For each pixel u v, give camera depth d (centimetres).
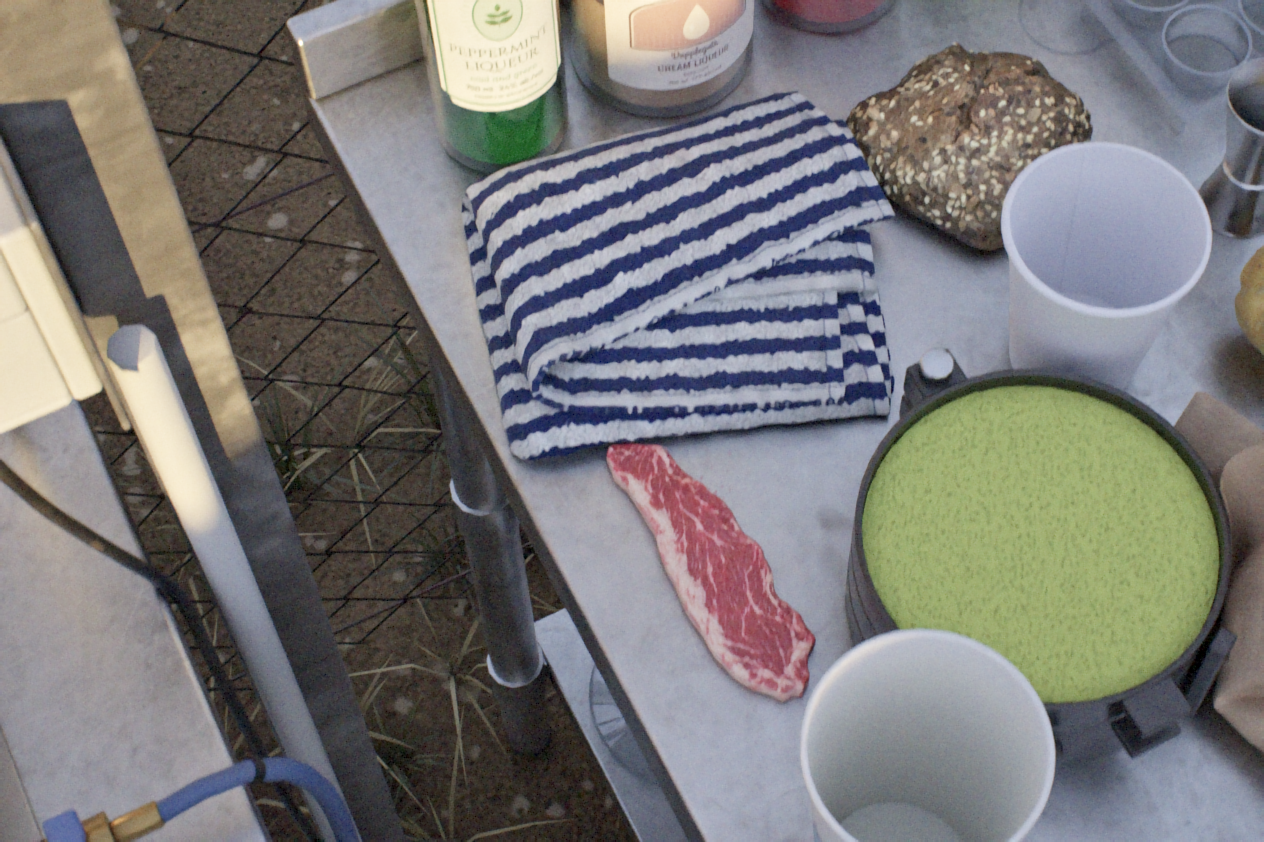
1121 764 94.5
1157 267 101.2
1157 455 95.2
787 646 96.2
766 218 105.4
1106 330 95.4
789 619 96.9
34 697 98.0
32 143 77.9
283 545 109.2
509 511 148.0
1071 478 94.6
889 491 94.3
